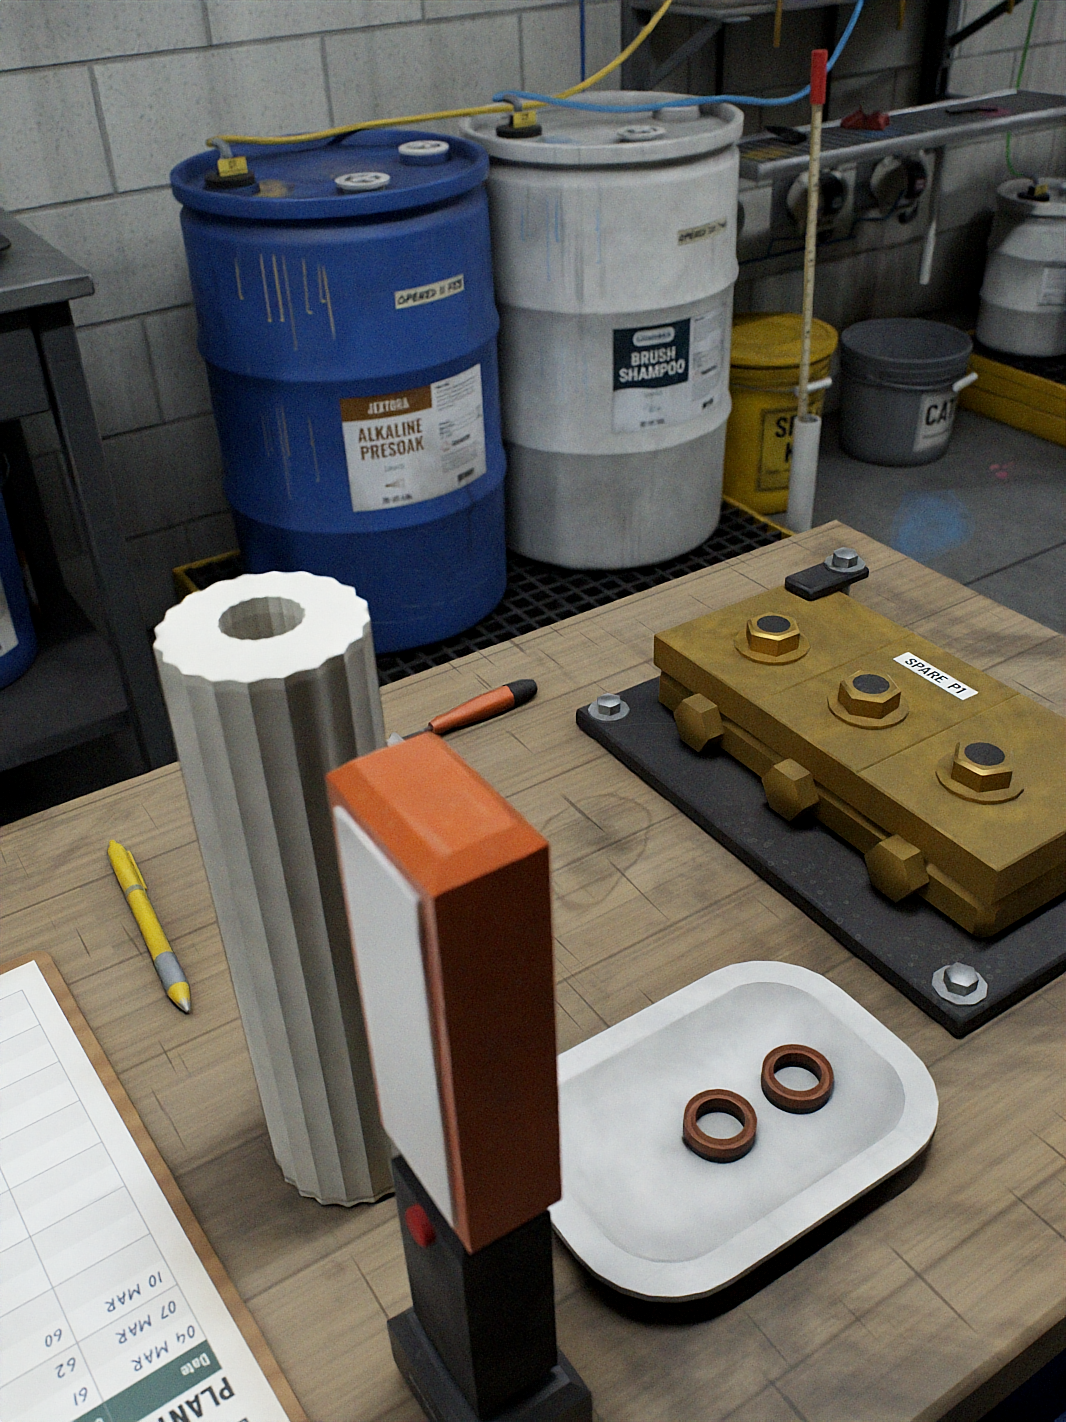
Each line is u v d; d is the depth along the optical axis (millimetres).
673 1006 570
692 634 745
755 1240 475
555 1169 352
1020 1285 478
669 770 723
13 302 1529
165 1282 487
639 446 2258
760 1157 523
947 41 2944
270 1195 521
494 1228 349
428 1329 424
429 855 279
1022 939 607
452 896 278
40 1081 568
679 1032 564
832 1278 483
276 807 398
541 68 2481
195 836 708
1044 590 2600
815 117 2165
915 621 868
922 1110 520
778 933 633
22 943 644
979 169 3259
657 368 2192
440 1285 387
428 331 1915
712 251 2146
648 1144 530
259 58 2190
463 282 1931
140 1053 584
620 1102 545
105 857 696
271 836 404
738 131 2100
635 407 2220
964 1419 462
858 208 3087
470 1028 302
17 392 1599
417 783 298
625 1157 526
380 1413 448
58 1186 523
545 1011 315
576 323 2137
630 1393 451
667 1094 551
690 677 731
